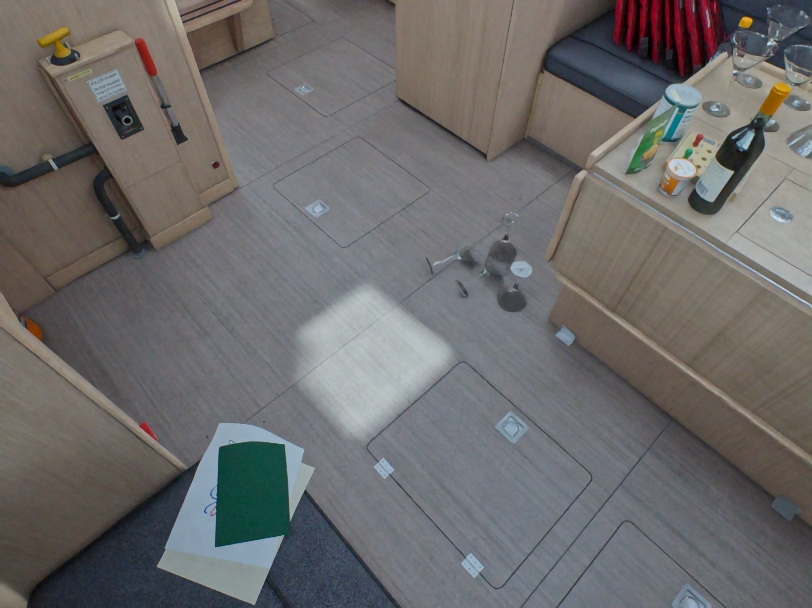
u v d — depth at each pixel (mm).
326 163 2304
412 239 2056
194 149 1951
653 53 1934
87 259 1909
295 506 1049
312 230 2078
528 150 2367
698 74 1441
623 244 1295
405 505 1485
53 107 1523
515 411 1651
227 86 2627
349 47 2842
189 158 1960
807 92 1431
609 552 1419
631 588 1370
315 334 1804
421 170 2284
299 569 980
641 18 1877
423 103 2423
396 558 1407
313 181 2238
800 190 1206
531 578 1382
